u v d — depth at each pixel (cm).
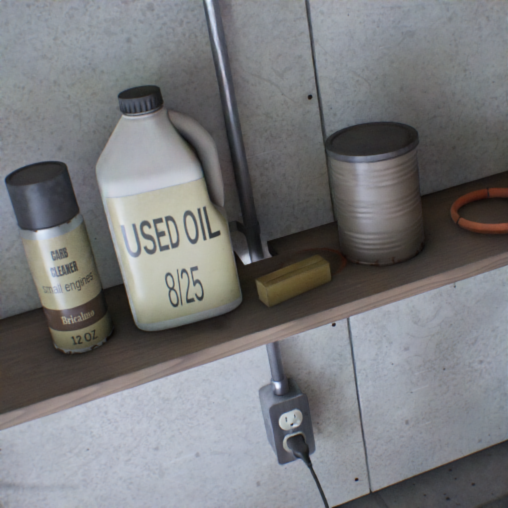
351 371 122.5
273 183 106.7
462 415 133.7
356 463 129.6
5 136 93.0
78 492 113.8
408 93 108.7
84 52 92.7
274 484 125.4
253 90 101.2
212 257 90.6
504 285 126.6
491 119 114.6
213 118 100.7
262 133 103.7
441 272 96.0
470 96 112.1
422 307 122.6
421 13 105.1
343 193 97.2
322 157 107.8
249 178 102.2
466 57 109.7
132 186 85.1
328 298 94.3
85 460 112.3
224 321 93.0
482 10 107.9
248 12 97.4
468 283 123.1
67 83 93.2
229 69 96.1
